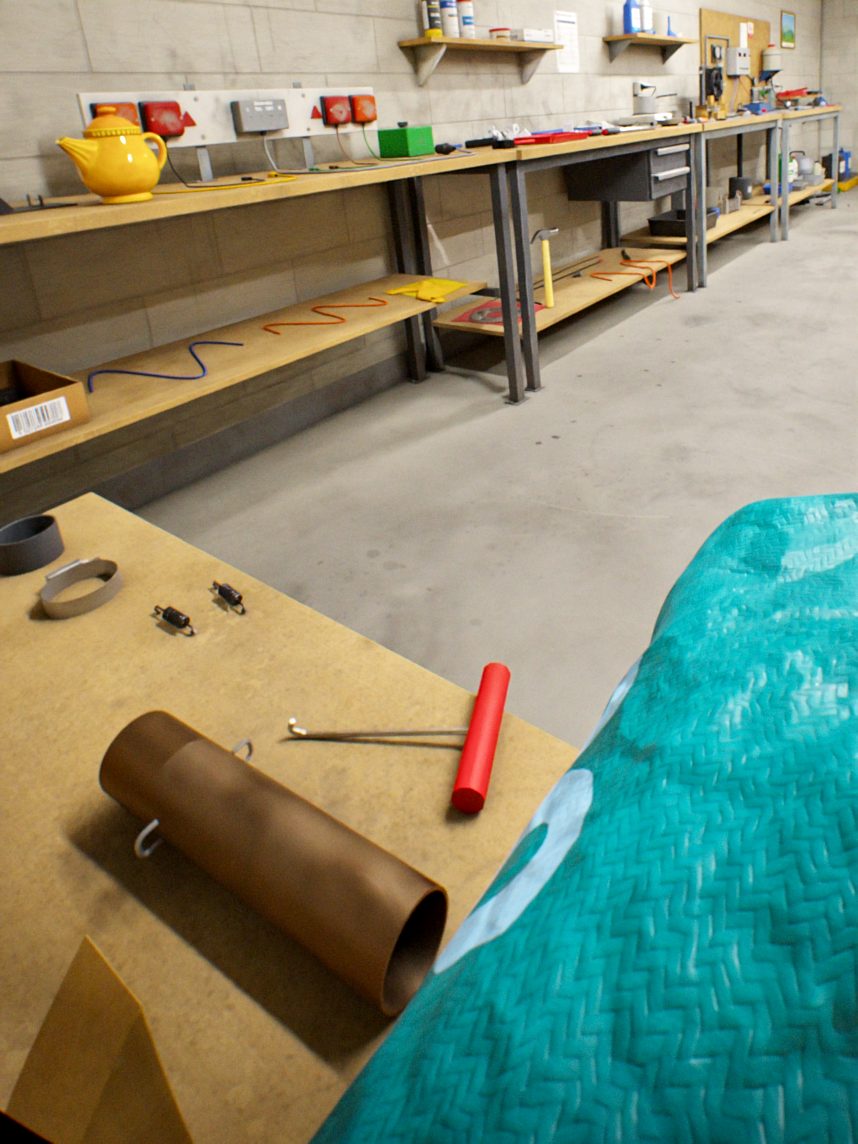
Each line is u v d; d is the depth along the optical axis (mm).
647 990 105
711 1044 97
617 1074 98
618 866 128
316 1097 311
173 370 1770
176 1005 348
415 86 2749
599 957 113
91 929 384
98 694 548
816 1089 89
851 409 2291
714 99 4750
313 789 456
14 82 1670
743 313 3396
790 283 3872
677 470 1993
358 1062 322
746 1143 87
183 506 1991
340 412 2570
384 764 470
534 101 3408
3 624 637
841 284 3778
